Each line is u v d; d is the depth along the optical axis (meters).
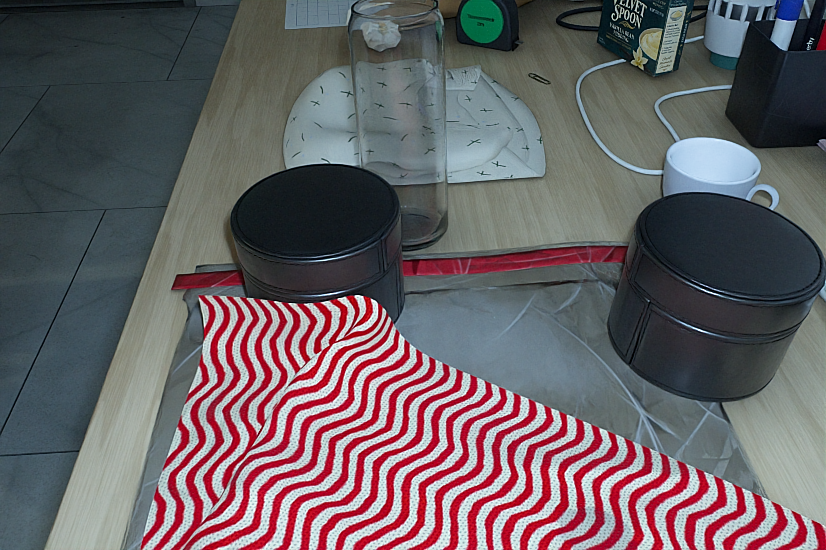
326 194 0.486
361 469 0.420
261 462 0.411
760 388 0.455
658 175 0.661
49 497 1.285
